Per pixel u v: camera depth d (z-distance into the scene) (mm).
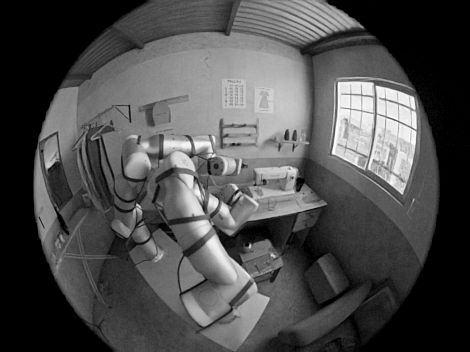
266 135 1151
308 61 752
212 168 601
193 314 182
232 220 581
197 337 510
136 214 491
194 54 647
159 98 796
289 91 947
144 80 656
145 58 519
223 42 615
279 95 963
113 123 751
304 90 946
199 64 715
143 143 375
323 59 597
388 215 392
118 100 655
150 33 287
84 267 456
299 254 1324
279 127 1126
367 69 234
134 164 303
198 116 962
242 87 888
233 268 293
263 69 814
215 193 1121
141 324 436
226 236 1585
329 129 925
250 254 949
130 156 297
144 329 397
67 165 459
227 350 410
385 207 427
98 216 1058
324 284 723
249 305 468
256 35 591
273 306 816
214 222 532
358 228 679
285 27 374
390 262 260
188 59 664
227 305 221
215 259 274
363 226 628
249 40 622
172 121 933
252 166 1291
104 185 654
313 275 906
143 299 720
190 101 880
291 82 898
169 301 440
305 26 272
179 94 825
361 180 663
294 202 1053
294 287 964
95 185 585
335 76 594
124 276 870
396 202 327
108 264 900
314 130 1143
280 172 977
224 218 535
